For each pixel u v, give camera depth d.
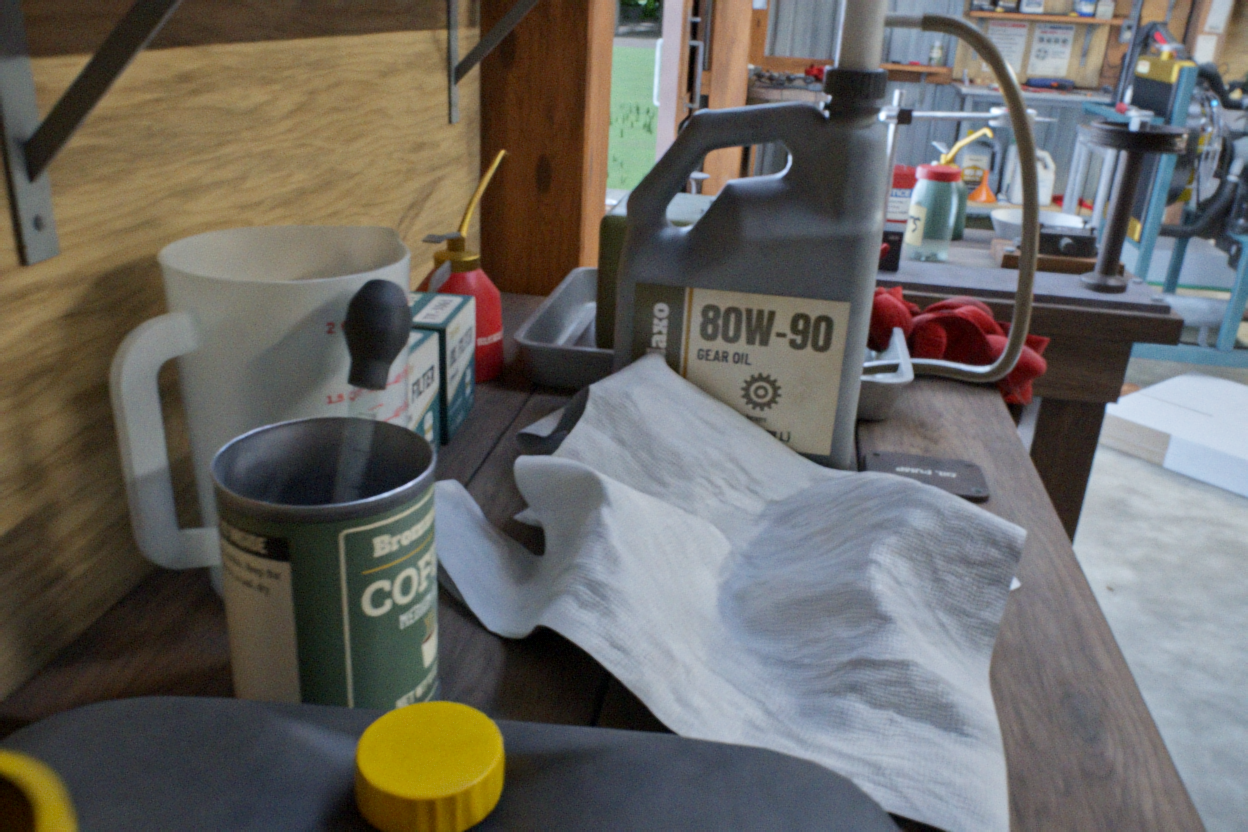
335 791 0.346
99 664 0.548
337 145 0.833
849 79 0.727
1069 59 5.385
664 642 0.530
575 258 1.256
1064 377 1.365
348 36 0.831
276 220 0.748
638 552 0.570
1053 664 0.593
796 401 0.780
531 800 0.347
